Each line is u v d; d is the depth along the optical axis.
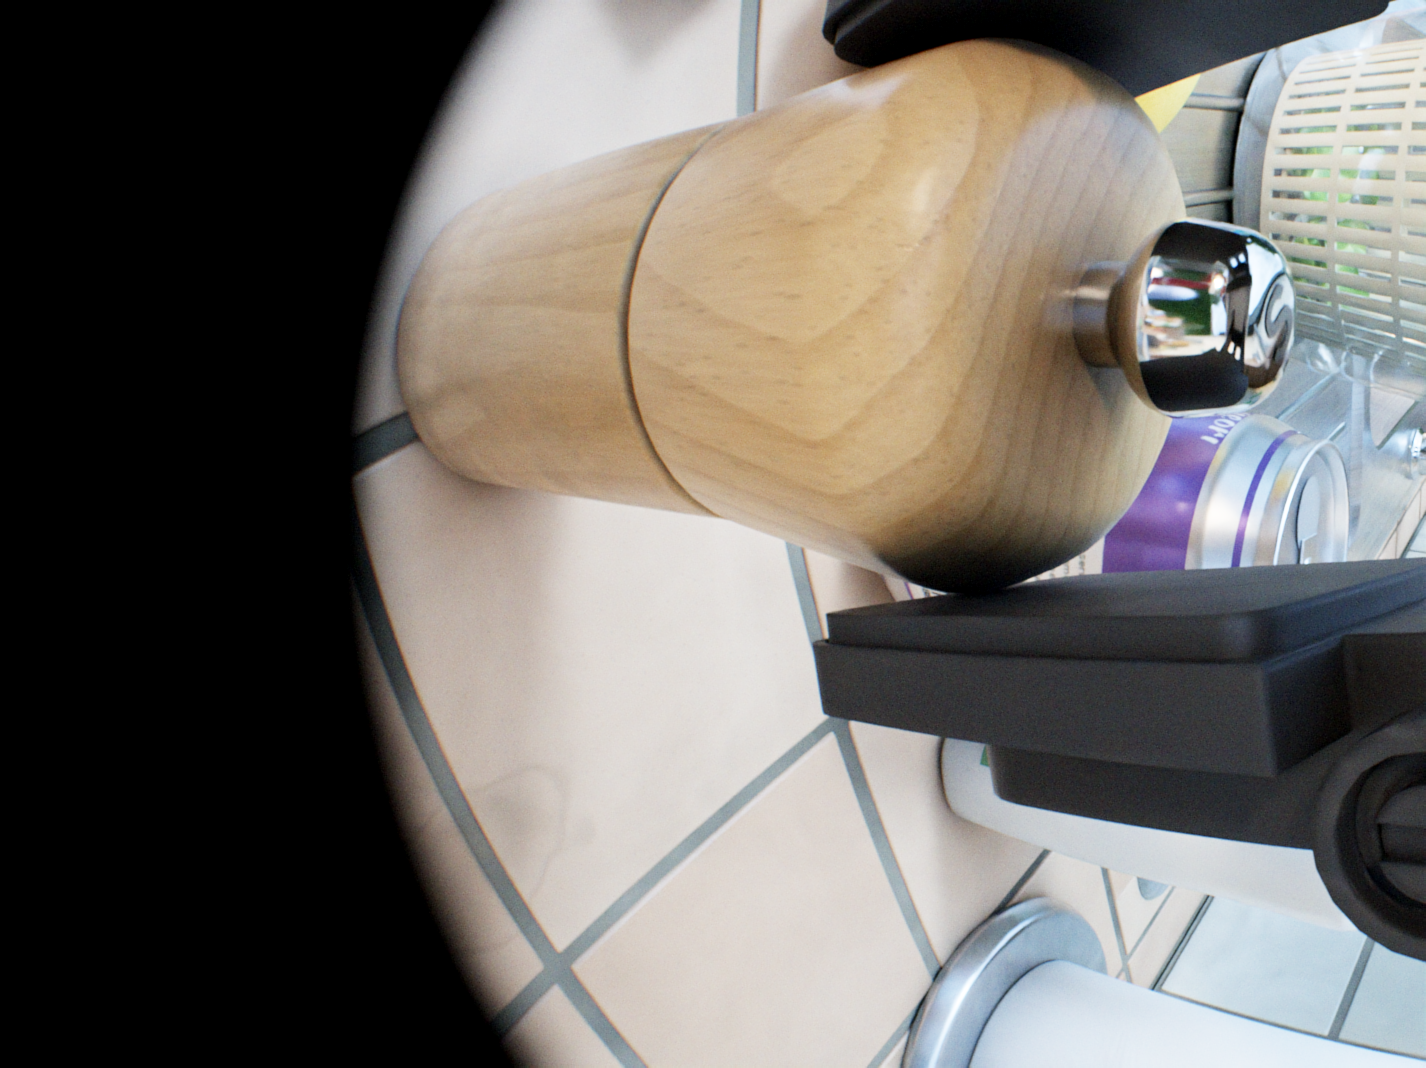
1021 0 0.056
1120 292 0.057
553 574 0.120
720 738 0.167
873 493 0.052
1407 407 0.879
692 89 0.131
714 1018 0.154
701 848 0.159
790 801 0.190
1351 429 0.692
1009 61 0.053
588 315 0.056
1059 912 0.310
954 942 0.262
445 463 0.087
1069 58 0.059
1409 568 0.058
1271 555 0.180
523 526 0.112
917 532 0.055
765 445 0.051
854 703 0.053
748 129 0.055
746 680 0.176
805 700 0.196
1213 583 0.059
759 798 0.180
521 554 0.111
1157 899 0.429
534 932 0.106
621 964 0.128
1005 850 0.292
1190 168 0.371
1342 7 0.064
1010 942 0.275
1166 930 0.445
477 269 0.065
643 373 0.055
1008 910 0.287
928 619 0.050
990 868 0.283
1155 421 0.076
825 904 0.201
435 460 0.089
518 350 0.061
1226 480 0.184
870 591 0.218
